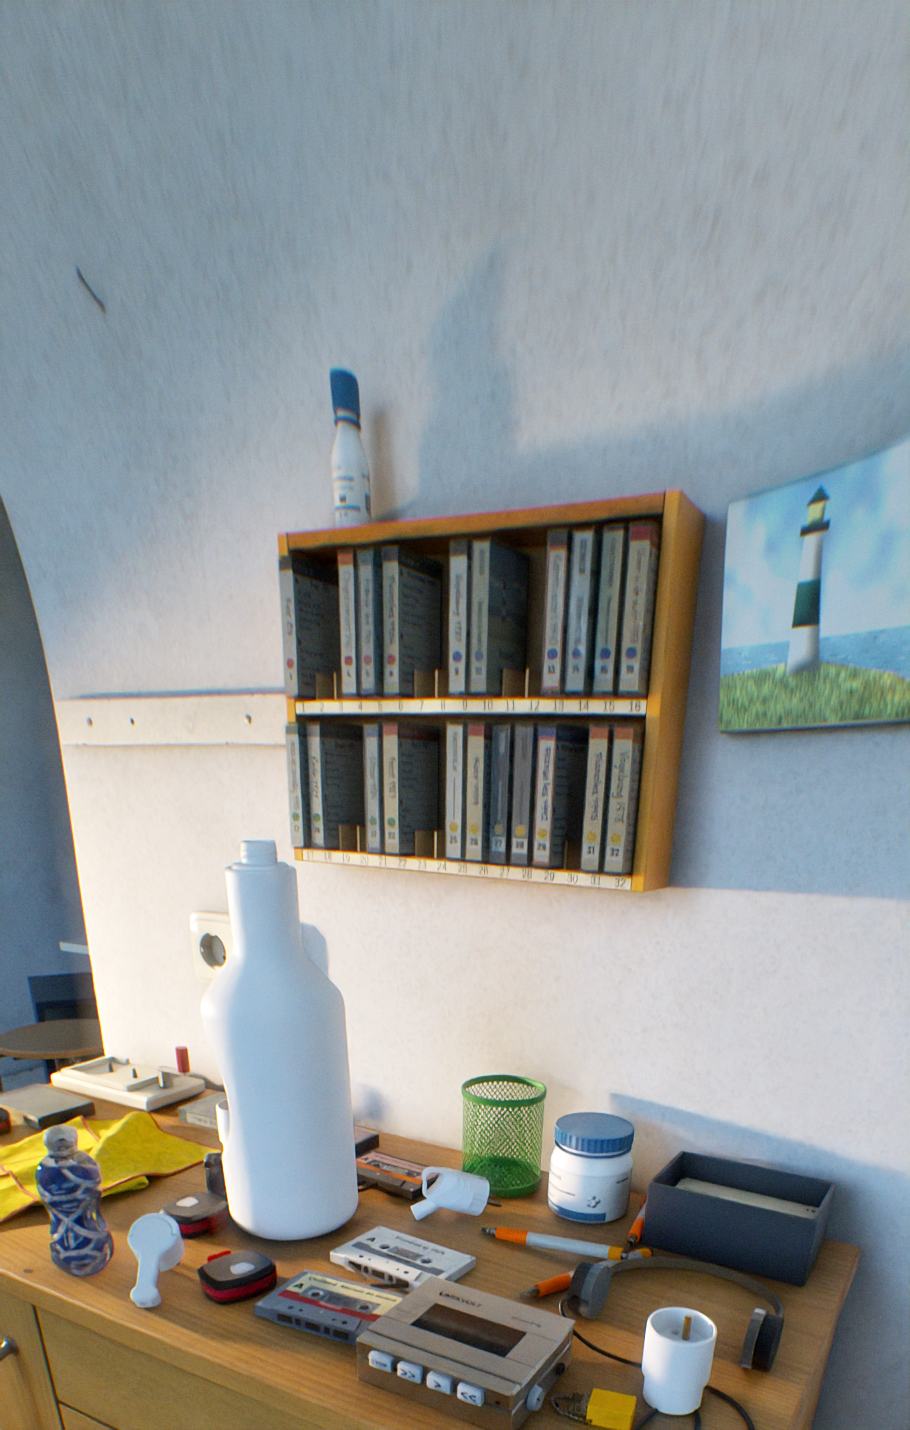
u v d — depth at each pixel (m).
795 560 0.619
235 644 0.875
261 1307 0.639
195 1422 0.659
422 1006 0.934
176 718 0.921
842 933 0.718
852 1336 0.846
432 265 0.688
